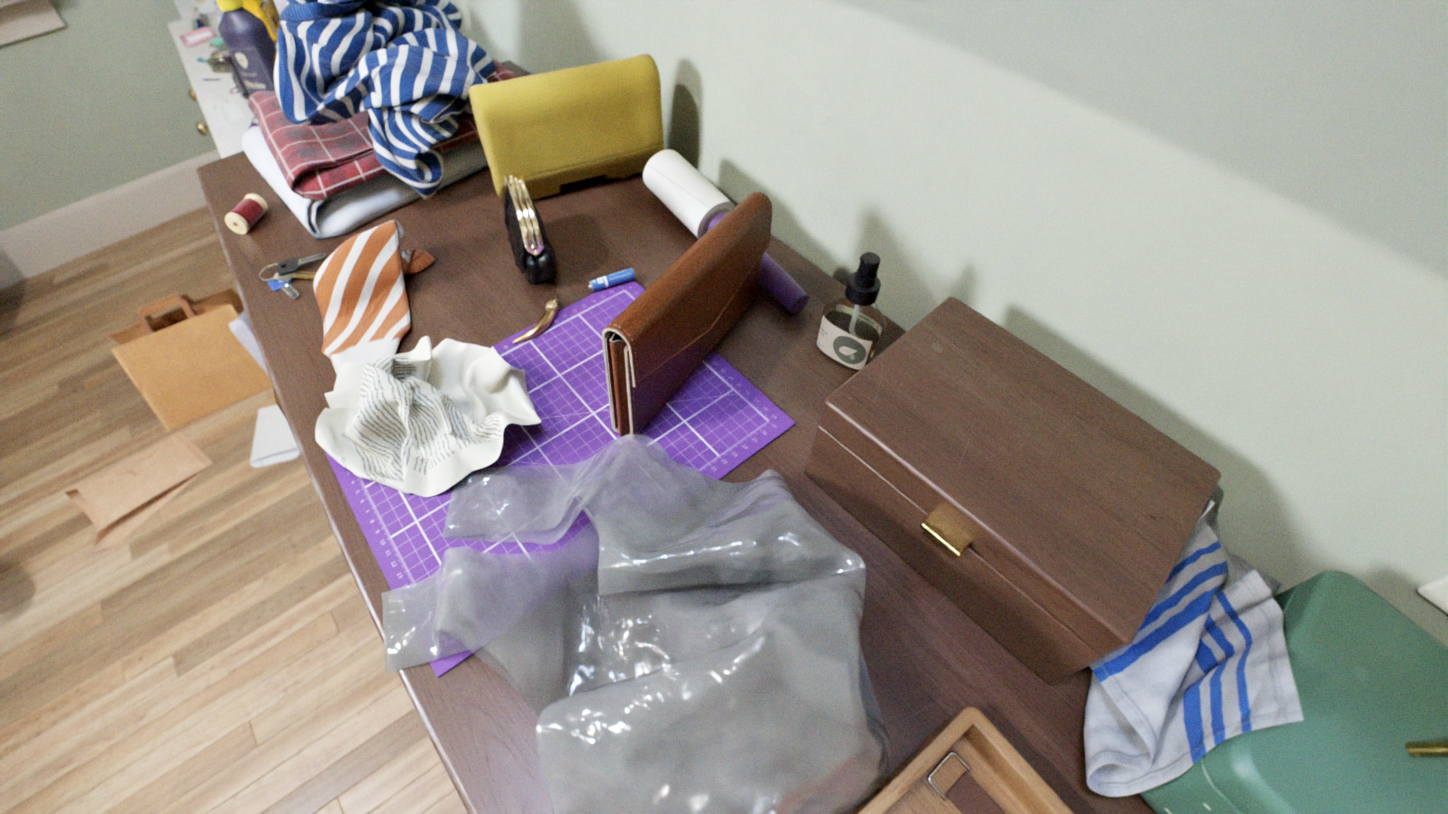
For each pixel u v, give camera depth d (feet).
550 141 1.982
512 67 2.922
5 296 6.043
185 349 4.712
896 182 1.636
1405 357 0.905
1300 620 0.939
